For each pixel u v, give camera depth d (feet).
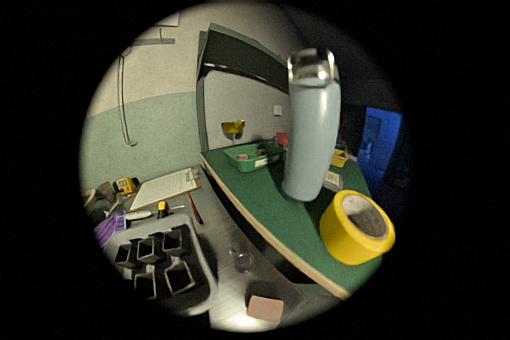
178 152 1.357
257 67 1.170
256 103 1.890
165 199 0.749
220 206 0.766
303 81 0.236
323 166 0.332
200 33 0.512
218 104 1.437
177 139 1.277
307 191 0.400
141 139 0.866
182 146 1.371
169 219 0.413
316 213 0.395
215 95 1.333
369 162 6.249
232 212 1.545
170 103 0.983
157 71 0.596
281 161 1.095
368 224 0.164
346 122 5.680
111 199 0.437
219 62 0.946
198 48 0.687
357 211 0.252
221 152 1.502
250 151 1.314
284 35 1.304
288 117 2.788
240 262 0.252
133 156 0.831
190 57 0.769
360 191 0.432
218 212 0.702
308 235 0.294
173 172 1.327
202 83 1.056
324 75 0.175
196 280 0.175
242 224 1.283
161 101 0.875
